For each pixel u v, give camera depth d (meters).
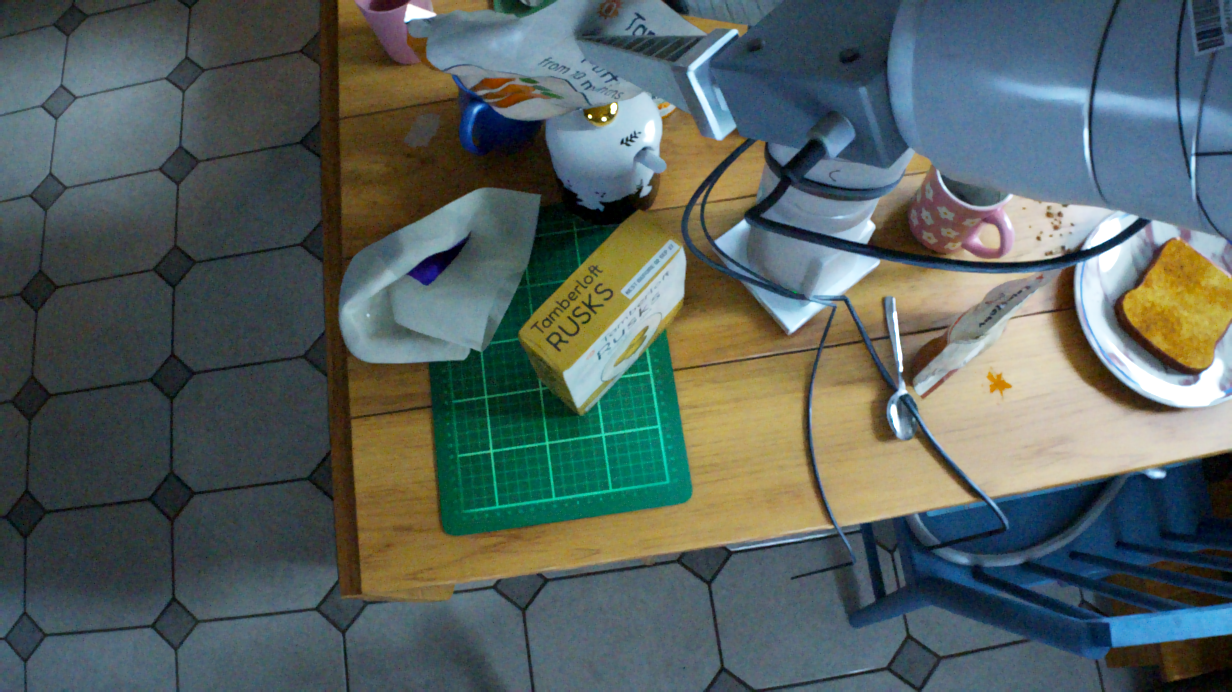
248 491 1.534
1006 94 0.212
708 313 0.809
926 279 0.809
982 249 0.779
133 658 1.448
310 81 1.796
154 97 1.808
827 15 0.281
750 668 1.407
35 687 1.436
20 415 1.598
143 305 1.656
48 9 1.909
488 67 0.421
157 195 1.731
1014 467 0.752
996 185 0.240
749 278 0.762
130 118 1.795
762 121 0.294
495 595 1.462
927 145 0.244
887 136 0.256
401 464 0.778
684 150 0.861
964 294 0.803
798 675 1.400
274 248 1.682
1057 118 0.205
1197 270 0.774
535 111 0.488
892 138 0.258
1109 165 0.201
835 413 0.774
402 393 0.798
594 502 0.758
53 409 1.598
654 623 1.437
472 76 0.457
